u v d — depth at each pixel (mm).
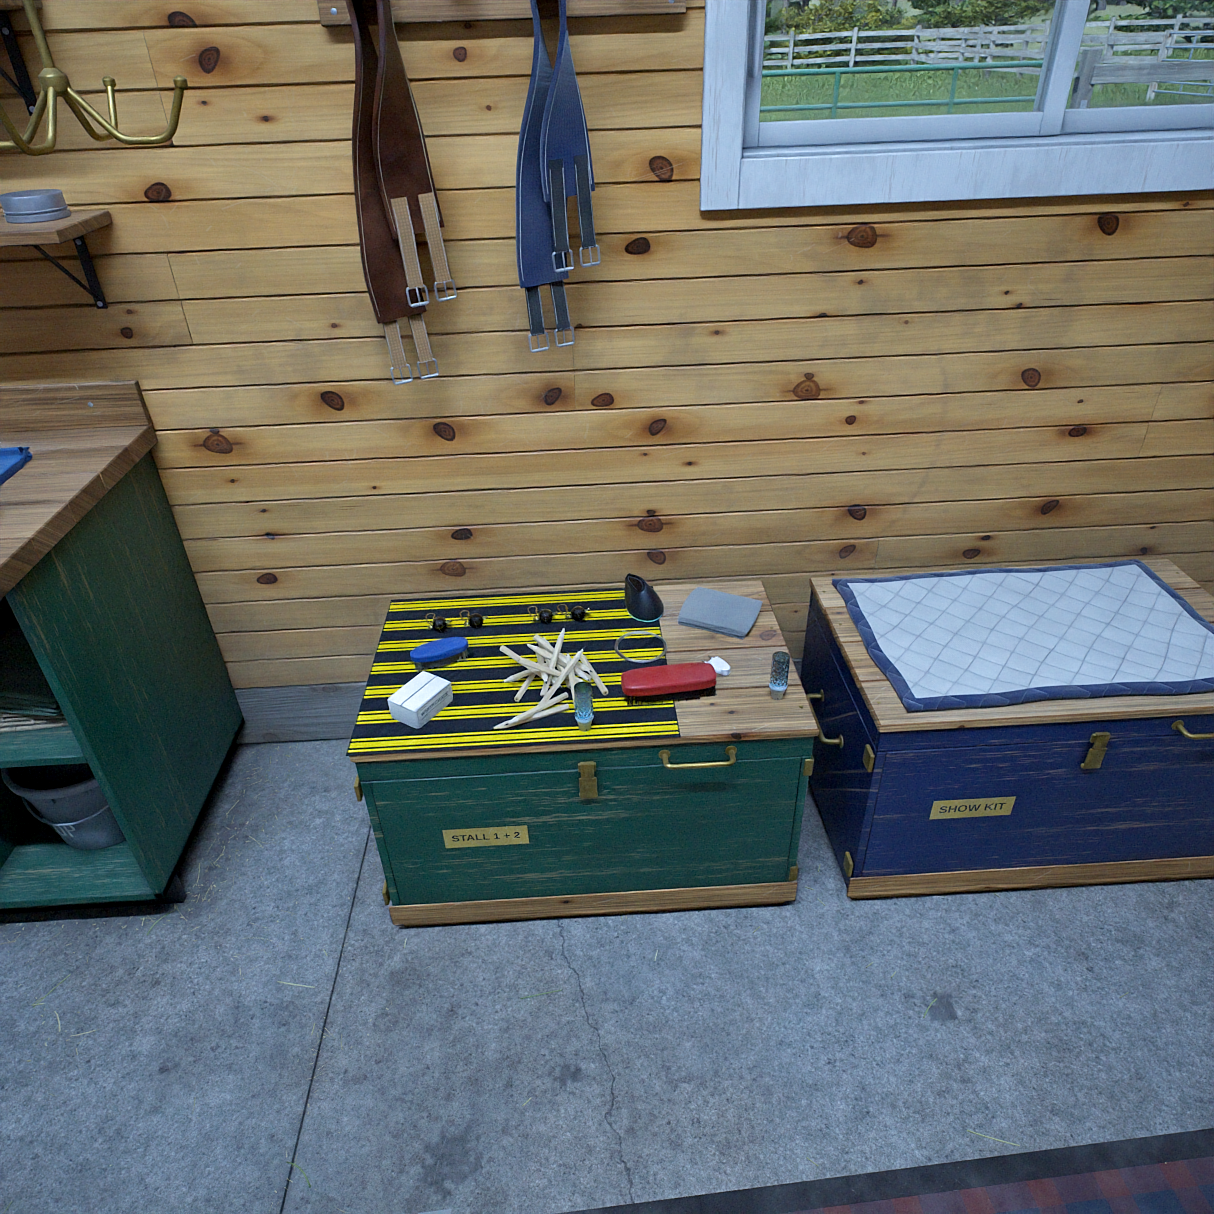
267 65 1443
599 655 1716
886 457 1900
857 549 2028
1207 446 1925
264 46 1428
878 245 1652
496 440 1832
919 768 1590
